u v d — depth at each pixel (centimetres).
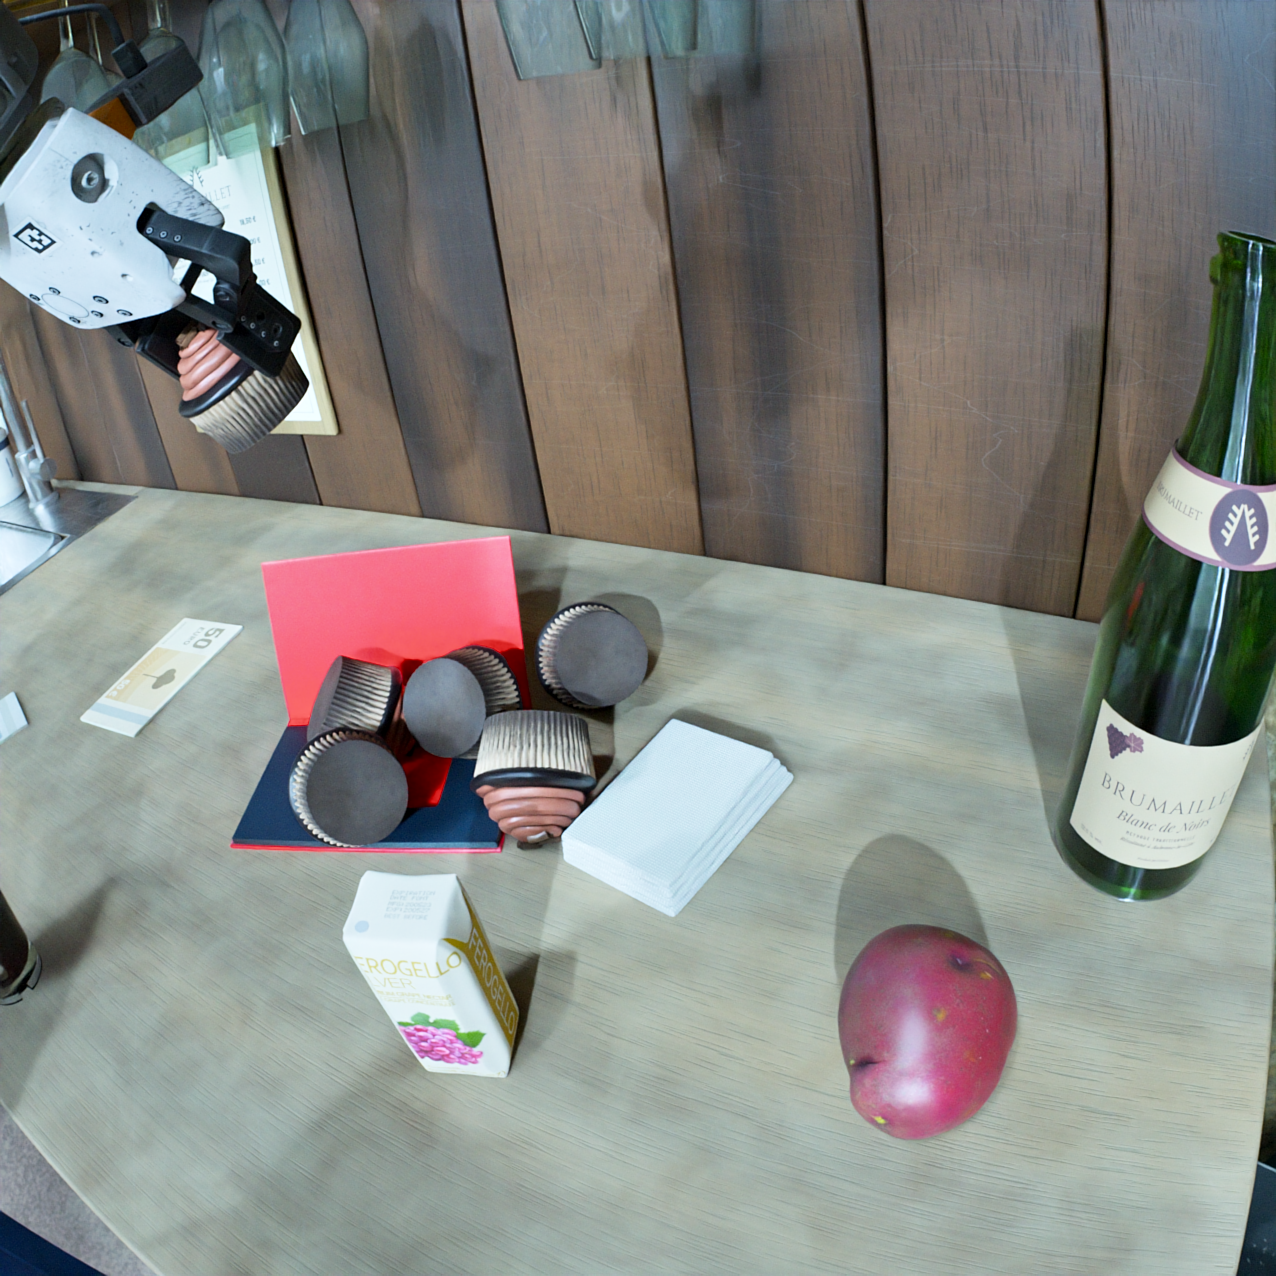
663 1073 34.2
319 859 46.3
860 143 45.3
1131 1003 32.8
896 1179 28.6
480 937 31.9
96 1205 28.0
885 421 56.1
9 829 49.9
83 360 94.1
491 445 71.8
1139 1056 30.5
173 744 56.1
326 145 61.0
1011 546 56.2
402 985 29.9
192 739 56.4
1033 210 43.0
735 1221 28.2
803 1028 35.1
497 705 47.6
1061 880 39.2
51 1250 35.8
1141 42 33.6
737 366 58.1
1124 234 41.0
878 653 55.7
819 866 42.5
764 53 44.2
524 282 61.5
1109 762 34.4
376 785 43.6
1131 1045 31.1
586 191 55.0
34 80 69.5
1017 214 43.7
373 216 63.3
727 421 60.9
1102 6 33.4
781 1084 33.0
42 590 81.0
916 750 48.2
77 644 69.8
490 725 44.8
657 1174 30.3
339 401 77.1
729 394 59.6
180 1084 34.2
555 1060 35.2
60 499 104.5
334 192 63.5
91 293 28.9
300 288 70.2
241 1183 30.0
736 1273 26.3
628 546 70.5
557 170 54.9
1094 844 36.8
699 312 56.9
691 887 41.8
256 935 41.9
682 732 48.6
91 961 40.4
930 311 49.8
